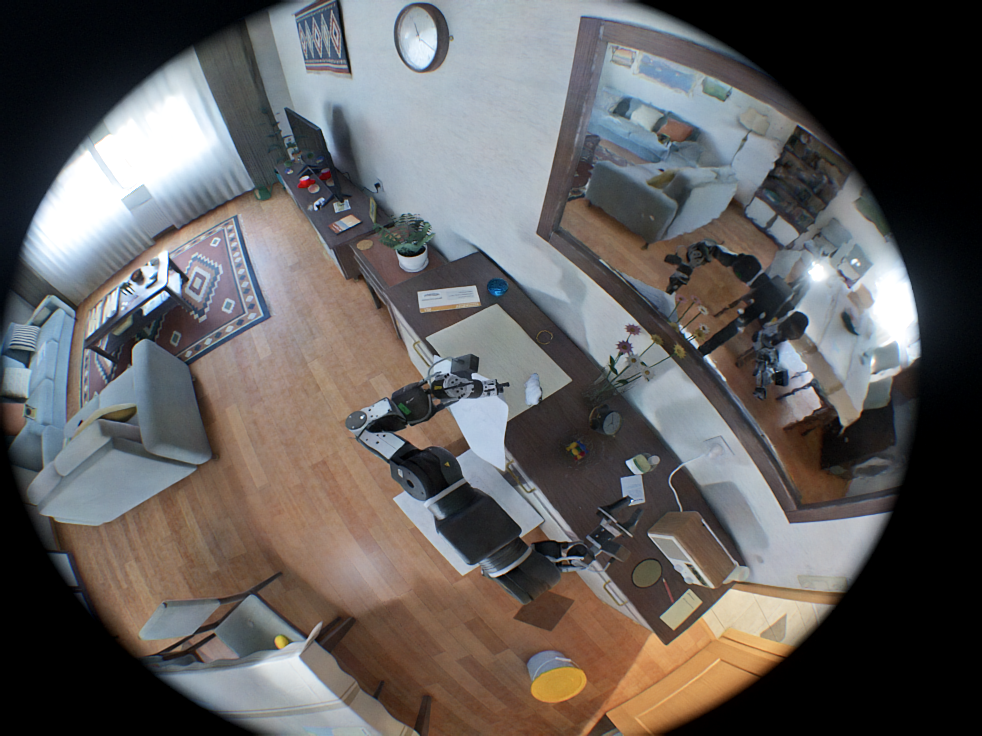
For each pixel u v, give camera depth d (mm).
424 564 1529
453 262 1325
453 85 748
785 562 596
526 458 984
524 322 1196
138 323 2036
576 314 1087
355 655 1247
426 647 1296
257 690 593
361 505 1665
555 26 352
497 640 1318
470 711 1062
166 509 1558
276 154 2741
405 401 744
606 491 932
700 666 972
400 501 1251
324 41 990
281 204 2862
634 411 1046
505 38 464
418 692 1136
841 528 383
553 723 974
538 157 749
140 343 1436
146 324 2027
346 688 707
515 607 1412
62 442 1266
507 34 448
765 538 679
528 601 493
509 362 1122
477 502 554
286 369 2020
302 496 1674
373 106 1232
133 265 2634
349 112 1499
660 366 861
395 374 2006
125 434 1109
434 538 1186
